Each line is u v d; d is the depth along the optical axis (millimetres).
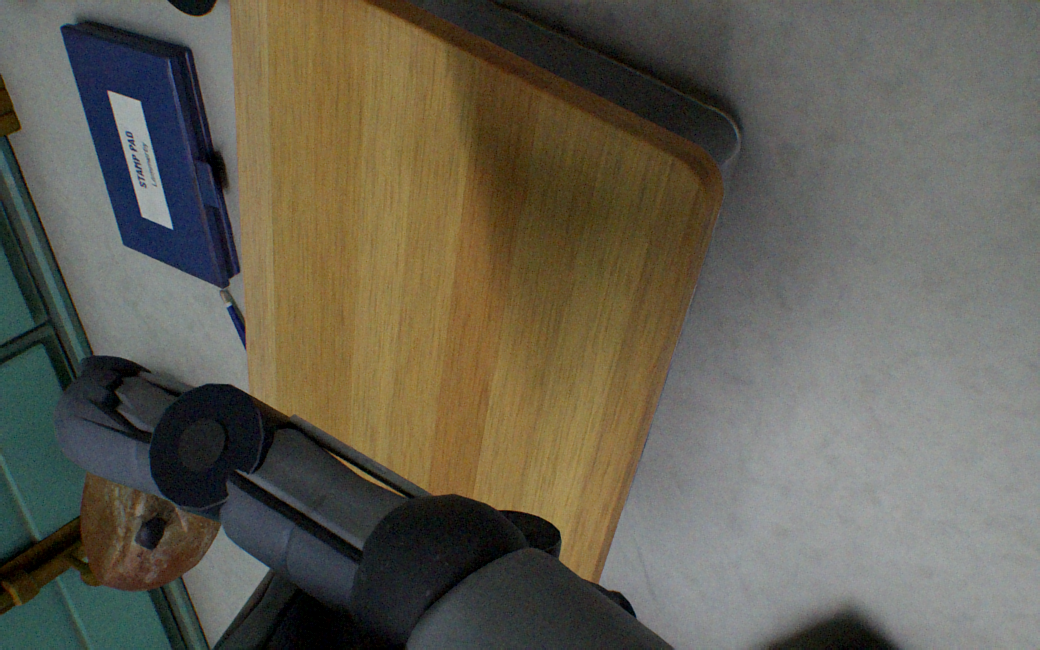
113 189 510
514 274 300
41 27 504
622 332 286
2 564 652
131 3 452
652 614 444
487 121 278
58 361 645
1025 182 265
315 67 308
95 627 706
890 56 270
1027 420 297
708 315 347
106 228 564
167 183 479
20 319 611
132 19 457
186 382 597
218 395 142
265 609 143
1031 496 308
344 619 143
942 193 279
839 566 367
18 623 671
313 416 406
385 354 358
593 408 308
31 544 663
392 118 299
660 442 390
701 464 383
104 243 574
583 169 266
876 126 281
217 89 445
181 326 568
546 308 299
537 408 324
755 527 382
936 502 329
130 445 146
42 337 633
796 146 298
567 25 324
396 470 390
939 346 302
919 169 280
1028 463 303
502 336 317
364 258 338
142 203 500
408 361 352
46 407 638
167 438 143
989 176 270
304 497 135
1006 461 307
